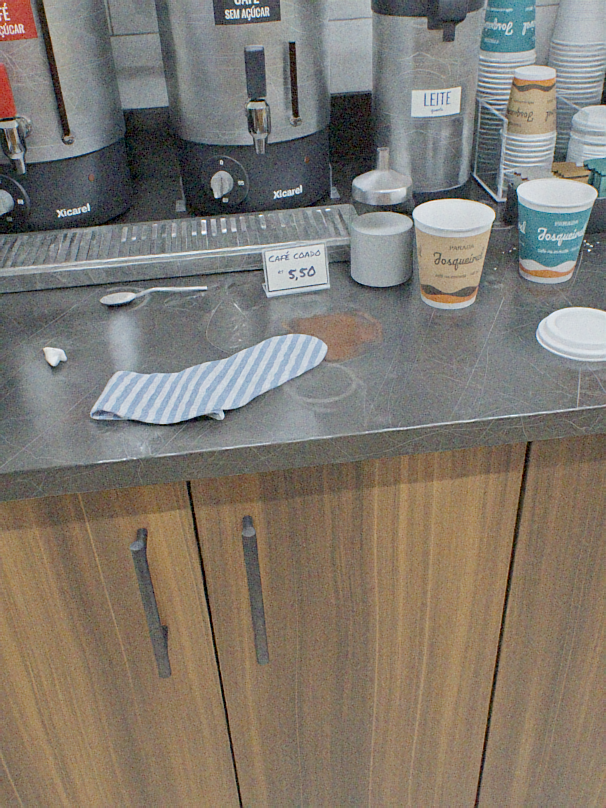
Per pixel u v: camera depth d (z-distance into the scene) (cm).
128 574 72.3
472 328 77.6
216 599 75.6
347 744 91.6
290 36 90.6
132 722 84.3
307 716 87.7
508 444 69.4
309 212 98.9
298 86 94.1
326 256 85.3
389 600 78.7
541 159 104.3
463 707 90.4
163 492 67.5
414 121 96.6
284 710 86.5
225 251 89.9
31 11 85.5
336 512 71.3
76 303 86.0
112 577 72.3
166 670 73.8
